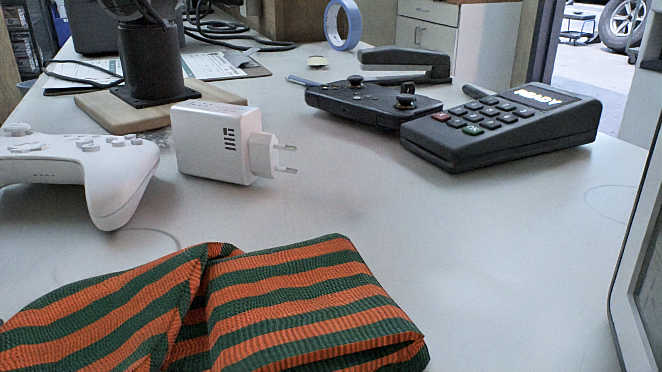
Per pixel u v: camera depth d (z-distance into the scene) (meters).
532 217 0.351
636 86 2.254
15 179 0.360
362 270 0.250
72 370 0.208
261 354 0.190
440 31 3.431
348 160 0.450
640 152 0.463
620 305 0.236
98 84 0.680
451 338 0.242
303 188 0.397
